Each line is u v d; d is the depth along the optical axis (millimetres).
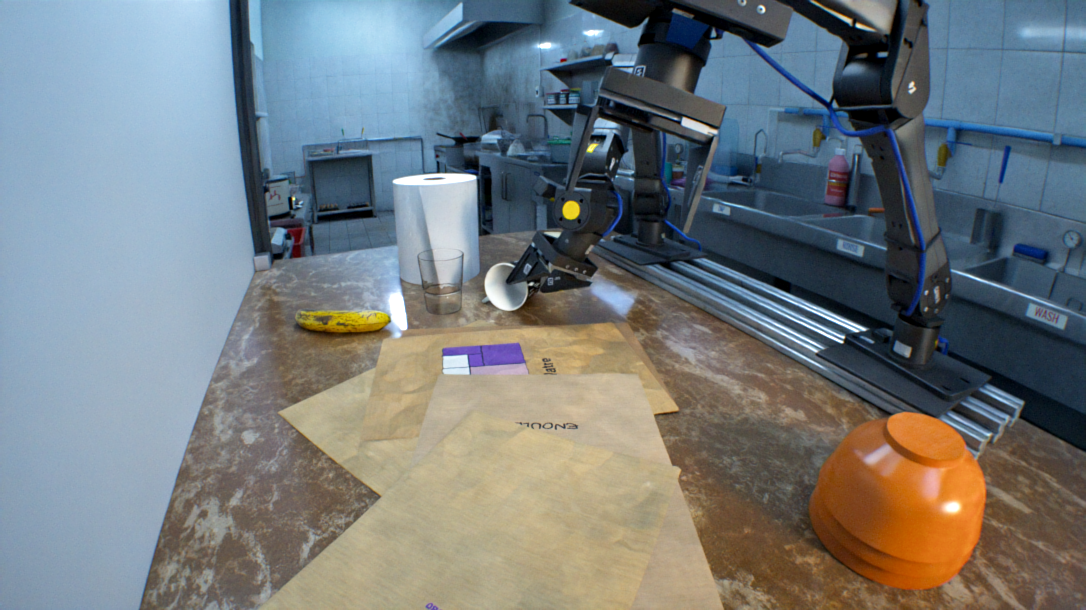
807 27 1816
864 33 383
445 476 459
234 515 396
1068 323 709
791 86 1976
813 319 767
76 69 301
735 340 735
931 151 1430
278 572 342
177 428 467
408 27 5629
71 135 299
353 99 5693
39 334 243
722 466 464
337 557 360
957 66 1265
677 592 328
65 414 259
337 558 360
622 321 814
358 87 5666
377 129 5922
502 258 1168
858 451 349
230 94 948
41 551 198
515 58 4971
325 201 5974
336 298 930
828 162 1875
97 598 238
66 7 275
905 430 336
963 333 966
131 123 421
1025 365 819
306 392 607
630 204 3410
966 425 436
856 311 1309
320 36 5295
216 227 772
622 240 1135
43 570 194
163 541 354
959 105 1293
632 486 443
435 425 538
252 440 505
